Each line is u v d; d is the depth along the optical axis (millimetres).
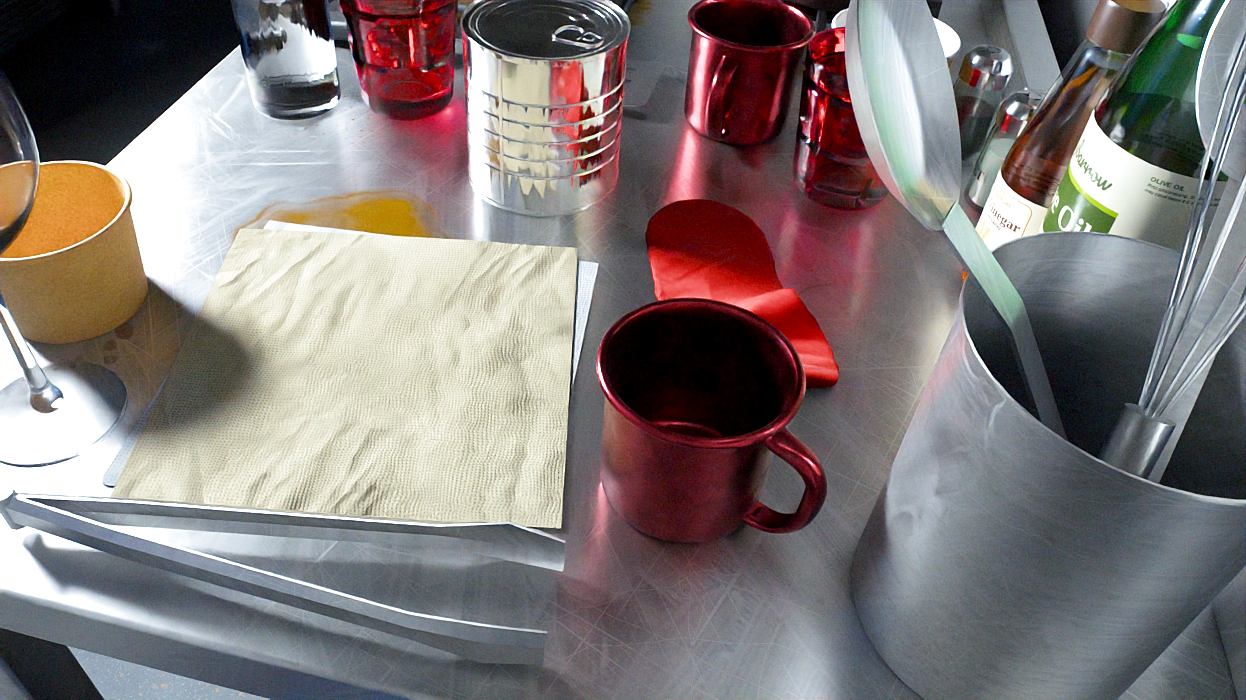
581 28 562
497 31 556
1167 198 380
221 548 411
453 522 404
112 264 485
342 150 646
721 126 642
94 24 2689
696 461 380
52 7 2423
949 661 353
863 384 508
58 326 487
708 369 451
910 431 358
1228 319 317
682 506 402
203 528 410
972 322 358
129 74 2488
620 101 584
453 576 408
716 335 436
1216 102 333
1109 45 451
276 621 388
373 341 508
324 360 496
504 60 532
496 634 362
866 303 558
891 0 295
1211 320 306
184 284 537
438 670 376
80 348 495
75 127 2287
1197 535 270
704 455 377
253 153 638
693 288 555
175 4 2807
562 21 571
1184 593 293
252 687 397
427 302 532
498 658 371
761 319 421
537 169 578
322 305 526
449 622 364
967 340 299
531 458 455
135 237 506
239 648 378
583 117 560
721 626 398
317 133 660
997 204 526
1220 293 327
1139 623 305
